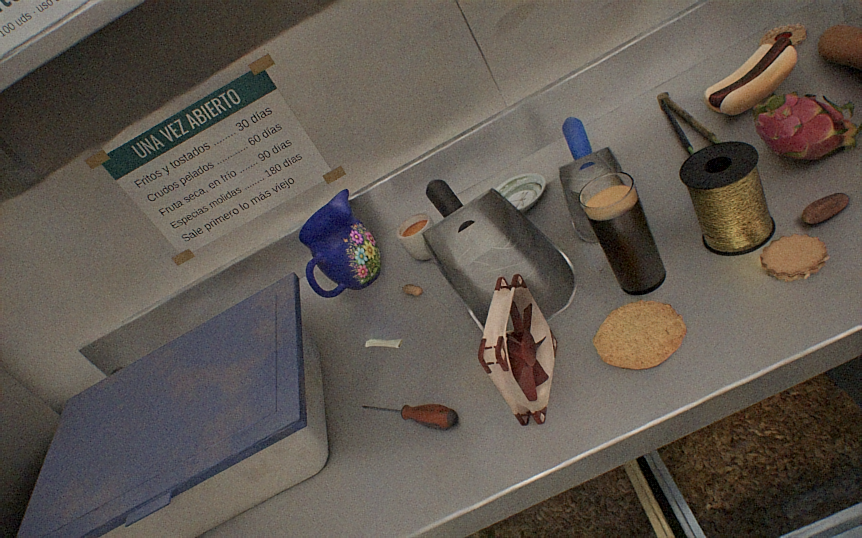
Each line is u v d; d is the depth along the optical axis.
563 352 0.810
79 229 1.150
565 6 1.070
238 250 1.214
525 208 1.027
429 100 1.119
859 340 0.663
